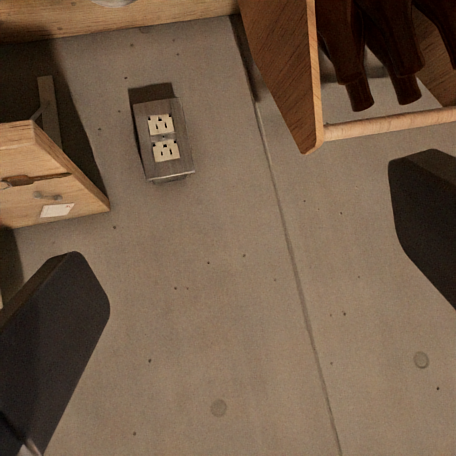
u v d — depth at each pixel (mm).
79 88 503
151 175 430
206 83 516
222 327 452
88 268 83
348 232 486
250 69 524
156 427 426
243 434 430
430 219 51
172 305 454
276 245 476
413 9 439
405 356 458
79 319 74
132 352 441
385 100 527
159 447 422
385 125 360
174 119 446
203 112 507
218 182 488
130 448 420
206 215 479
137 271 460
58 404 62
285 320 458
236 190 488
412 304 472
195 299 457
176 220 475
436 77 423
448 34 400
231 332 452
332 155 506
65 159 273
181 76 516
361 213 492
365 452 434
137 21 511
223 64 523
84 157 485
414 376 454
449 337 466
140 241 467
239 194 487
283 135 507
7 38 494
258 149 501
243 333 452
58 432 419
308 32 316
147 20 513
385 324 465
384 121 360
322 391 444
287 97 380
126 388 432
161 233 471
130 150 490
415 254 61
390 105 526
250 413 435
